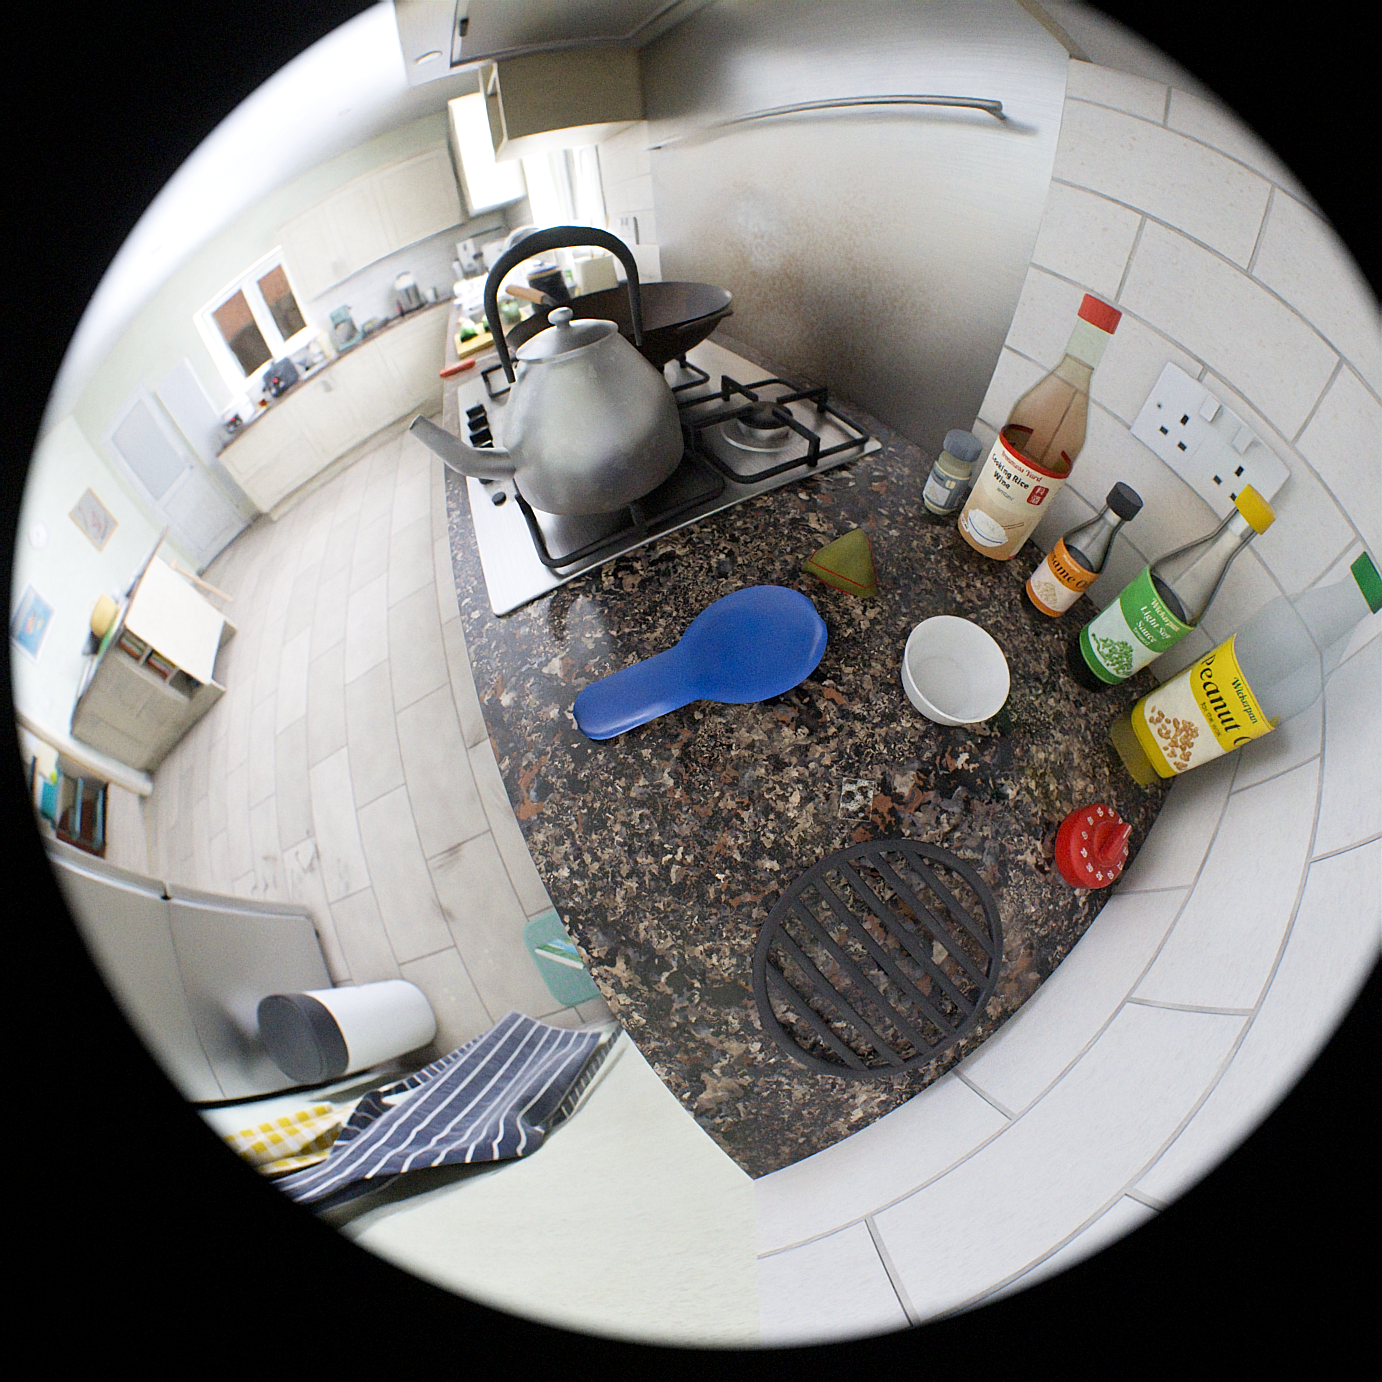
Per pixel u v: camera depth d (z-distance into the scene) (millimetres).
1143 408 214
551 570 387
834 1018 192
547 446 303
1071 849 218
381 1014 518
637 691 316
